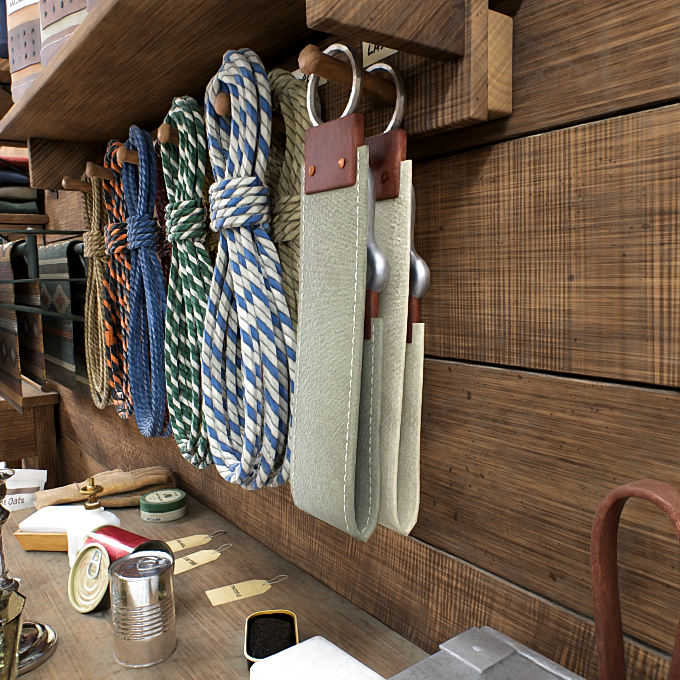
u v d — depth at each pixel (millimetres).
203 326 784
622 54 514
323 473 562
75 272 1645
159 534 1121
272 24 680
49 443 2206
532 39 580
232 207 649
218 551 1043
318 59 522
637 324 521
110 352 1148
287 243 701
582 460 572
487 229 638
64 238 1987
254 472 702
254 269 650
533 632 632
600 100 532
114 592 737
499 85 585
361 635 795
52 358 1697
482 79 527
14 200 2136
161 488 1320
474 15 516
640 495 399
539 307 596
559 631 607
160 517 1172
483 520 674
